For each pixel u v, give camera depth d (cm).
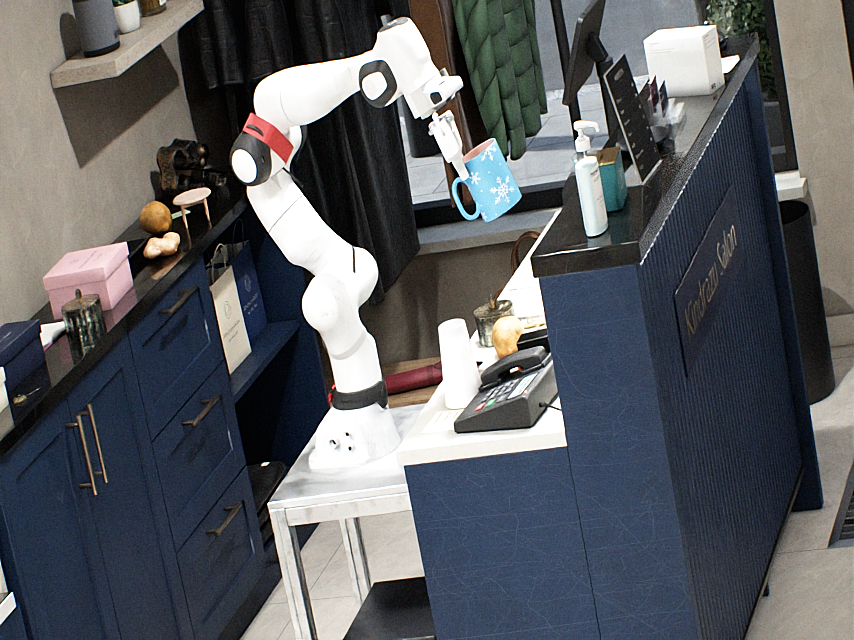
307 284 721.8
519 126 702.1
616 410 504.8
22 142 629.8
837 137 729.0
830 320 744.5
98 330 598.7
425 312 785.6
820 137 730.5
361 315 792.6
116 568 591.0
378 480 560.0
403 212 745.7
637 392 502.2
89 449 583.6
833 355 740.5
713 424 557.6
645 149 530.9
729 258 583.8
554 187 770.5
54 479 567.8
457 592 527.9
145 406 613.0
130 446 604.9
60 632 564.0
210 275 698.9
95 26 647.5
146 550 608.0
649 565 512.5
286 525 564.7
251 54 704.8
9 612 539.0
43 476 563.1
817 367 709.3
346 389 570.2
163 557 615.6
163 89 710.2
